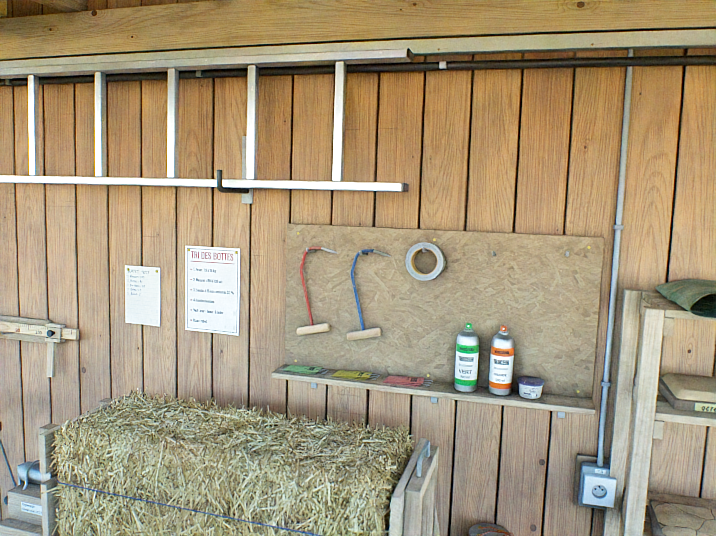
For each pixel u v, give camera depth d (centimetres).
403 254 185.0
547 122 171.4
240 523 146.3
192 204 206.1
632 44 159.5
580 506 179.2
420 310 185.2
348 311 191.9
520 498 184.1
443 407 188.2
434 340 184.9
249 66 181.5
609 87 165.9
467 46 171.6
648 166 165.0
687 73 160.0
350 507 136.5
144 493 151.9
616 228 167.1
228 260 203.9
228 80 197.8
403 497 135.1
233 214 202.0
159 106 206.1
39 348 231.2
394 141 184.4
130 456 151.9
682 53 159.9
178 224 208.4
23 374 234.8
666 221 165.1
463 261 180.1
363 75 185.0
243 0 188.9
